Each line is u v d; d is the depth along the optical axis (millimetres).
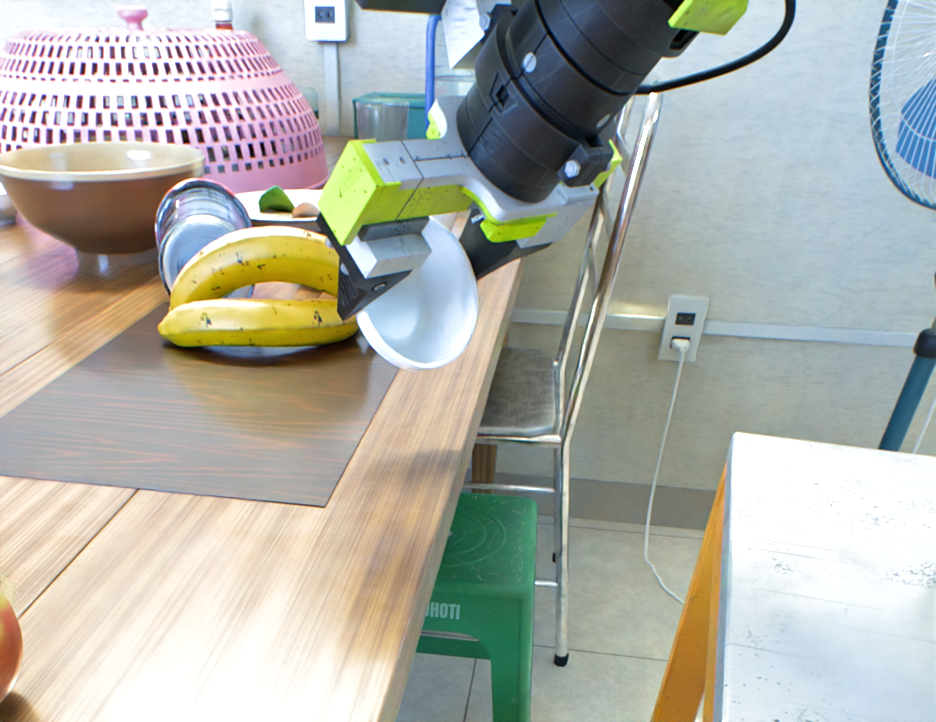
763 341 1685
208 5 1499
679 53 324
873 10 1342
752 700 283
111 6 1526
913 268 1557
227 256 596
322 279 612
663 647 1612
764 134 1470
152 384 576
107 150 873
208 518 433
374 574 392
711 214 1562
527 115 341
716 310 1664
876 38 1239
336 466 479
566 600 1476
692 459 1867
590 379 1796
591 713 1463
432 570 426
